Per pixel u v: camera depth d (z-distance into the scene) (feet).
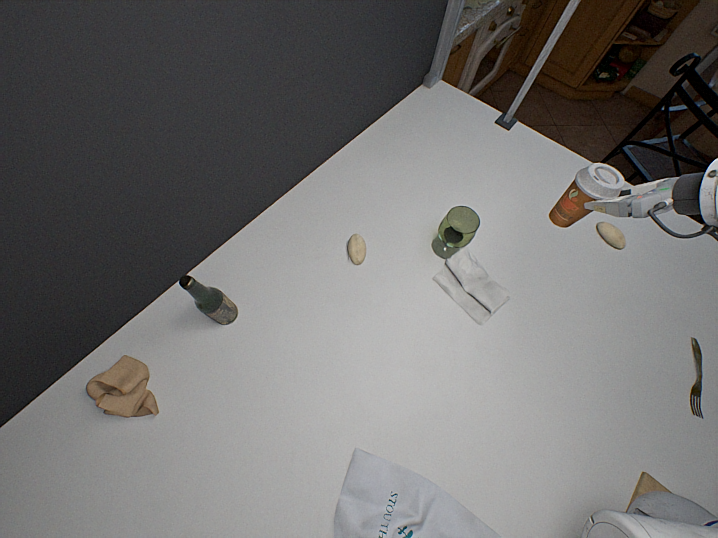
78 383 2.277
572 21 7.043
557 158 3.328
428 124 3.514
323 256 2.768
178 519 1.943
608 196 1.699
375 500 1.989
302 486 2.033
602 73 7.626
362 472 2.037
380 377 2.337
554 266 2.764
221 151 2.134
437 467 2.091
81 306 2.045
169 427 2.166
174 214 2.166
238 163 2.327
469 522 1.949
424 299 2.610
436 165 3.251
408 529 1.910
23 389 2.094
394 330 2.492
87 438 2.125
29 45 1.129
